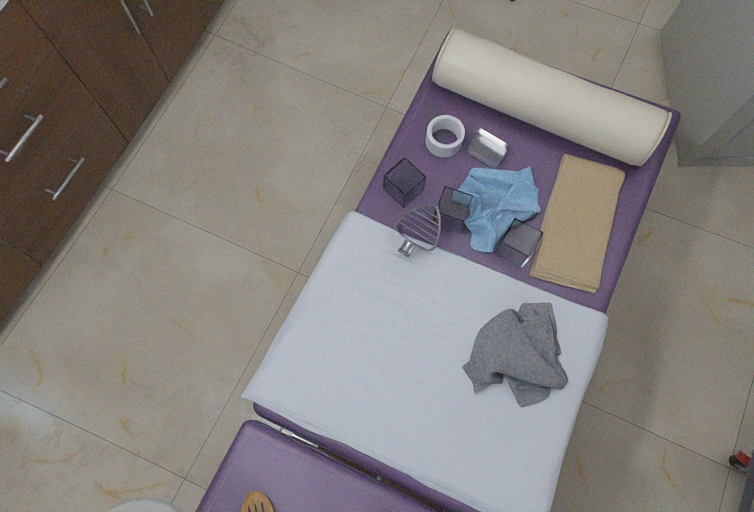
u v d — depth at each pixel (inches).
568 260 59.03
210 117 95.42
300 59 99.02
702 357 83.72
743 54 78.43
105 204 90.48
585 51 99.66
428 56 99.36
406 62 98.98
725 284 87.07
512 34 100.73
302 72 98.24
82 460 78.96
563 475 78.64
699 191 91.70
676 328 84.98
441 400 55.06
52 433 80.02
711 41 85.69
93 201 90.62
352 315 57.57
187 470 78.55
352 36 100.51
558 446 53.64
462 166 62.93
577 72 98.41
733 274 87.55
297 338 56.52
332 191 91.50
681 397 81.97
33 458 79.06
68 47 72.28
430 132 61.97
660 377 82.79
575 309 57.86
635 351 83.89
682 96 92.63
